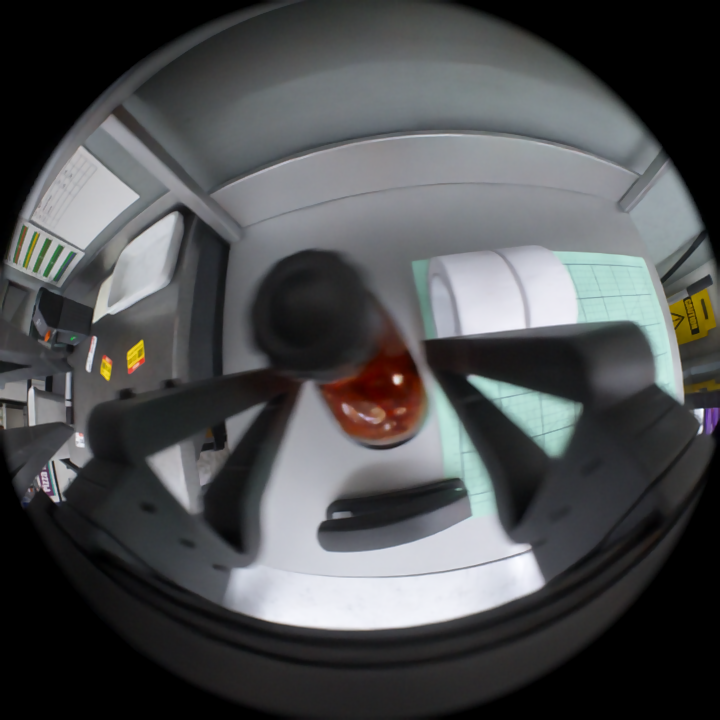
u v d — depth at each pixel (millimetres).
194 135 169
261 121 184
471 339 54
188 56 62
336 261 53
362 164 250
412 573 215
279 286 54
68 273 263
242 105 154
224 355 298
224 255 404
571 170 208
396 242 283
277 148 231
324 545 180
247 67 106
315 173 255
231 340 299
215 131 176
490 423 59
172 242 247
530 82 109
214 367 357
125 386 258
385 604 220
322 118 198
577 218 245
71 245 211
